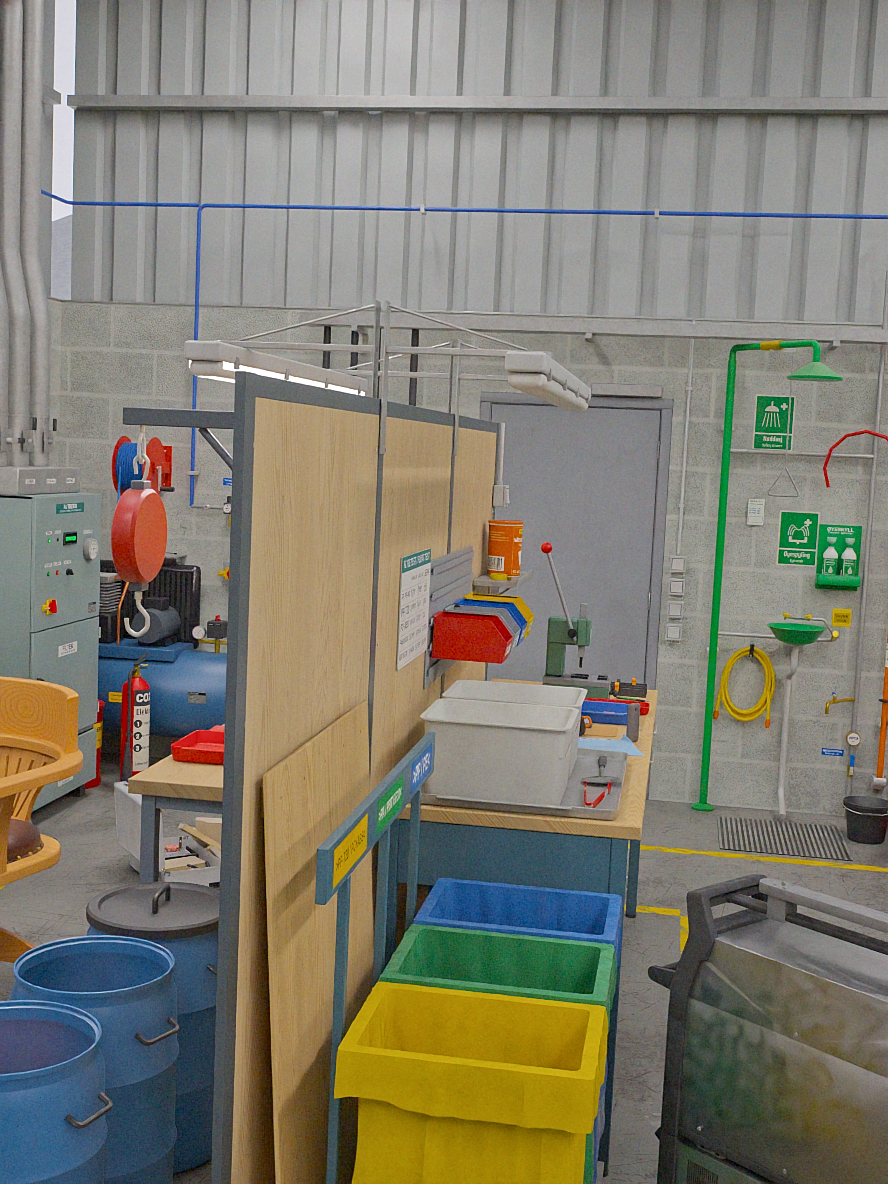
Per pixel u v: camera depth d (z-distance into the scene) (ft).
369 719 11.192
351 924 10.179
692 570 23.741
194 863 18.709
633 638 24.042
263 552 8.071
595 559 24.023
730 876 19.939
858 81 23.025
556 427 23.921
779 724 23.740
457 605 14.709
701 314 23.778
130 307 24.987
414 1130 8.067
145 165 25.195
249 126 24.690
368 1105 8.099
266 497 8.061
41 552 20.374
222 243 24.975
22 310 20.945
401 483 11.890
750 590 23.609
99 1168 8.918
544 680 16.564
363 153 24.437
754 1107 9.361
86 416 25.324
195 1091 11.129
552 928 11.049
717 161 23.398
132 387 25.123
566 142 23.898
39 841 13.898
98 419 25.290
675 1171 9.896
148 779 12.184
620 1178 11.439
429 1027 8.894
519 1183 7.962
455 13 23.898
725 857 20.888
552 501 24.054
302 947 8.879
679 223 23.599
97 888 18.136
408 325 23.376
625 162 23.654
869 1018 8.753
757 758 23.857
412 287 24.602
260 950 8.528
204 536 25.160
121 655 24.040
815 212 23.211
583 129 23.720
